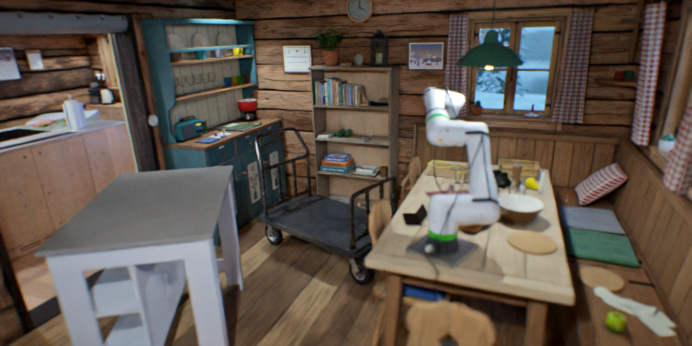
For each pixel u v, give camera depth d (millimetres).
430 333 1409
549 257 1824
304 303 2781
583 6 2953
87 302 1828
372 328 2529
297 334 2495
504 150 3547
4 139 3603
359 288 2929
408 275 1932
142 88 3182
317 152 4013
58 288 1783
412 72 3676
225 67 4045
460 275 1707
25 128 4038
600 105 3225
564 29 3150
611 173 3007
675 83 2380
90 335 1881
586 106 3263
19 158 3353
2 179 3254
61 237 1816
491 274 1709
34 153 3456
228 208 2817
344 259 3310
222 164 3488
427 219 2223
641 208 2544
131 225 1915
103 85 5905
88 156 3905
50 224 3635
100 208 2117
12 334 2488
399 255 1872
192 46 3609
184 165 3412
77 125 3873
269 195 4221
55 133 3788
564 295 1567
